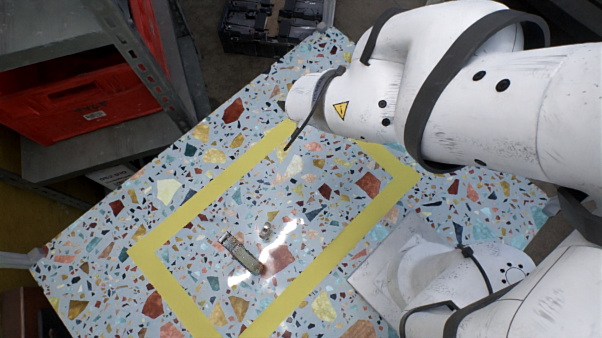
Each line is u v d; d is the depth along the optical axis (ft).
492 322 0.576
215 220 2.155
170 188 2.232
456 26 0.748
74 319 1.963
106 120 2.984
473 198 2.186
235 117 2.410
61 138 2.981
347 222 2.141
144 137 3.044
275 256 2.074
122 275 2.045
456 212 2.156
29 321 2.463
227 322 1.949
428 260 1.596
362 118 1.065
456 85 0.708
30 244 2.916
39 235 3.056
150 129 3.071
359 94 1.071
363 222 2.139
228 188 2.227
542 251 4.436
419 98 0.784
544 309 0.521
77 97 2.576
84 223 2.157
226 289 2.011
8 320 2.411
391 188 2.215
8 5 1.796
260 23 5.189
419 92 0.787
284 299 1.987
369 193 2.205
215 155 2.310
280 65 2.559
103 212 2.181
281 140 2.343
